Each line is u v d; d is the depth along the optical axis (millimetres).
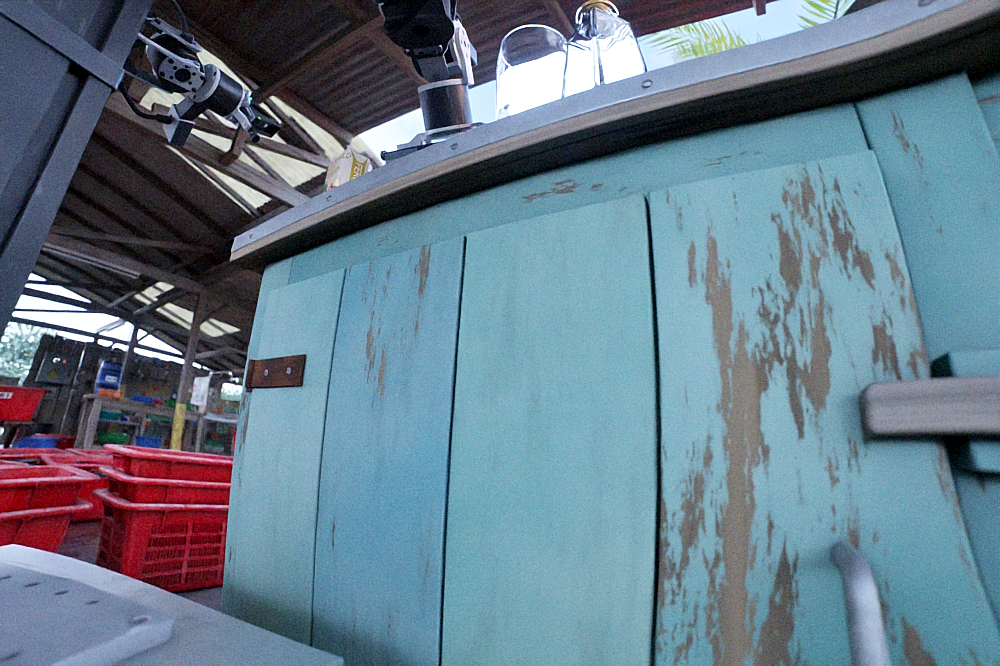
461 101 474
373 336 344
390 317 340
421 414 300
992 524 157
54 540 1069
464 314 304
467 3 2014
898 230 200
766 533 182
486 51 2331
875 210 190
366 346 346
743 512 190
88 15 220
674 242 242
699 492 203
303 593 317
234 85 544
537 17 2075
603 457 232
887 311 178
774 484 187
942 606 144
